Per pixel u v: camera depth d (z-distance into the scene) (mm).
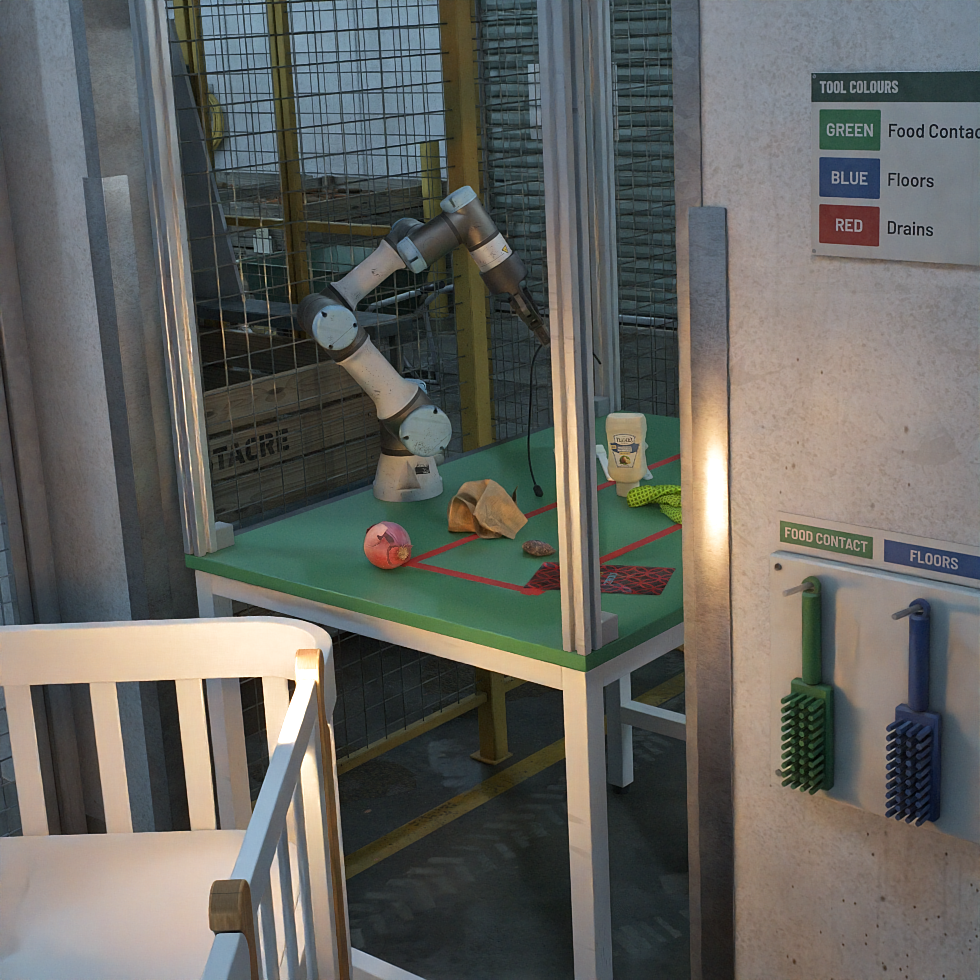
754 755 2276
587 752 2410
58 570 3283
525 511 3028
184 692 2455
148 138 2698
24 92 2994
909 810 2054
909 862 2154
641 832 3745
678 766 4053
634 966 3234
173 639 2424
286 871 1942
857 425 2055
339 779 4066
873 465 2053
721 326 2144
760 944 2347
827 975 2283
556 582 2652
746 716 2270
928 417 1990
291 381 4664
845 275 2018
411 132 10170
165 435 3082
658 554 2763
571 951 3295
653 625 2472
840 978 2269
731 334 2143
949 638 2016
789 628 2163
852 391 2048
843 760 2156
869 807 2147
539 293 9729
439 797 3958
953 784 2059
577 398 2260
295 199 5371
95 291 2987
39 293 3108
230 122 11197
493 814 3862
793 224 2048
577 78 2167
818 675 2133
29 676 2445
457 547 2849
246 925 1628
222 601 2904
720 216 2107
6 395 3139
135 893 2330
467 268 3797
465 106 3710
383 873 3626
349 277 3012
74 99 2906
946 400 1970
